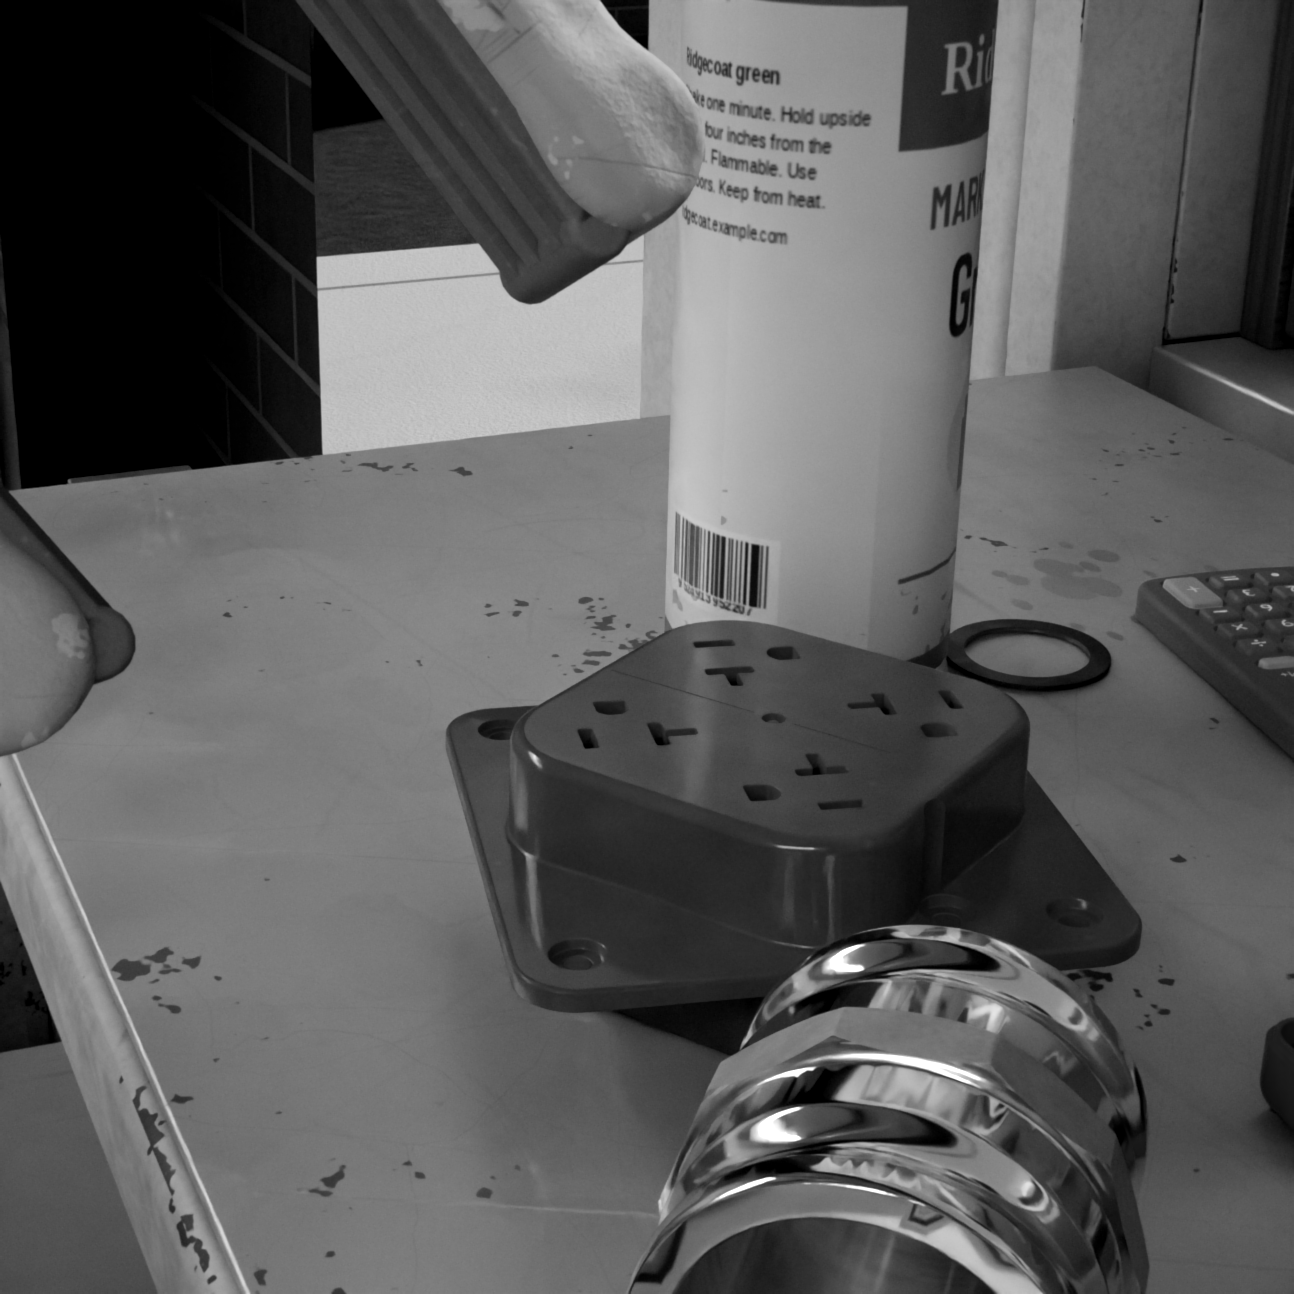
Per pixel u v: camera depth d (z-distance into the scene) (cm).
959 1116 29.8
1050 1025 32.8
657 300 111.7
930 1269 35.3
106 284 223.7
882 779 41.0
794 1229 34.9
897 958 33.5
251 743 52.8
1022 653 58.3
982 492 68.8
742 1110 30.9
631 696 43.9
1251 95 81.0
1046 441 73.2
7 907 172.4
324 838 48.8
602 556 63.6
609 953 39.3
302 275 160.4
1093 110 78.7
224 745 52.7
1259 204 82.2
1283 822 50.4
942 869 41.2
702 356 51.8
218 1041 41.9
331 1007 43.0
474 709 54.7
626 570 62.7
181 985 43.6
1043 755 53.1
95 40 213.0
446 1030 42.4
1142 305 82.4
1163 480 70.1
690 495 53.3
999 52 82.1
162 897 46.5
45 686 13.7
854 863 39.1
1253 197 82.6
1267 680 54.7
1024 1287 28.1
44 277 254.7
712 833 39.7
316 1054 41.6
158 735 53.1
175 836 48.8
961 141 49.7
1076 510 67.6
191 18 179.2
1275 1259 37.0
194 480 68.3
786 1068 31.1
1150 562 64.1
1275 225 81.6
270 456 175.2
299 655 57.2
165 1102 40.2
